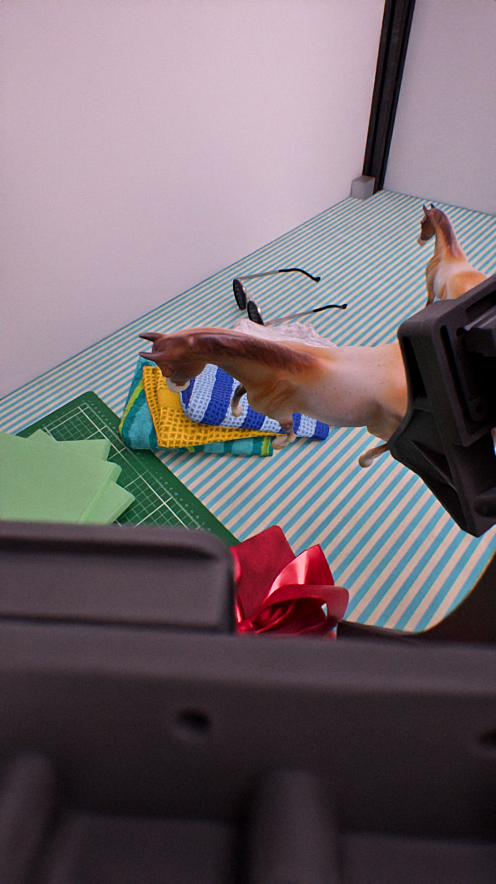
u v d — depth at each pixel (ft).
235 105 1.883
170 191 1.874
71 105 1.418
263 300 2.149
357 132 2.624
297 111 2.171
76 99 1.420
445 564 1.173
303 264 2.361
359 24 2.164
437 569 1.166
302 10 1.875
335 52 2.146
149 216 1.864
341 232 2.587
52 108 1.383
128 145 1.630
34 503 1.277
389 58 2.351
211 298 2.203
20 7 1.196
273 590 0.488
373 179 2.836
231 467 1.459
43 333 1.789
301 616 0.485
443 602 1.107
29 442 1.449
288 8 1.819
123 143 1.612
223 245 2.294
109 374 1.854
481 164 2.448
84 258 1.745
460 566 1.166
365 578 1.166
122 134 1.591
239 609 0.479
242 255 2.449
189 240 2.102
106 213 1.711
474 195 2.577
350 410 0.705
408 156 2.719
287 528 1.287
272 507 1.340
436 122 2.484
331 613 0.434
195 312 2.127
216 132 1.886
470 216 2.590
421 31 2.268
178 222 1.995
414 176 2.770
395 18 2.216
